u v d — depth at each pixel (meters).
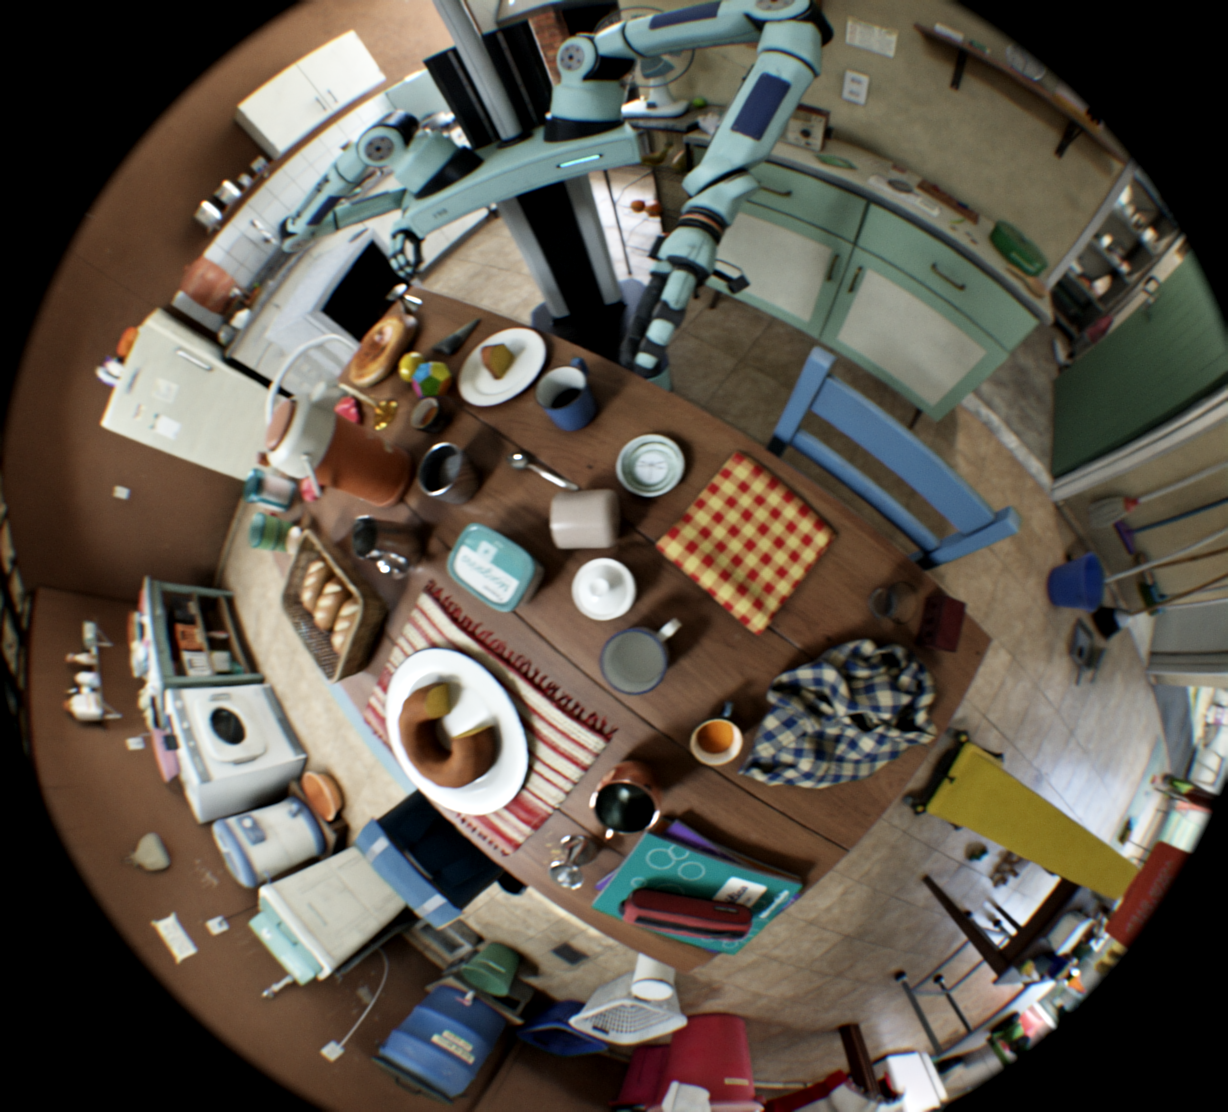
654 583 0.517
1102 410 0.597
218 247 0.647
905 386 1.013
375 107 0.706
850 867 0.951
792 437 0.573
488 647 0.539
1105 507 0.628
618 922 0.426
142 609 0.898
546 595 0.540
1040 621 0.941
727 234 0.946
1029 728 0.863
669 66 0.415
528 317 1.601
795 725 0.418
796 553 0.480
